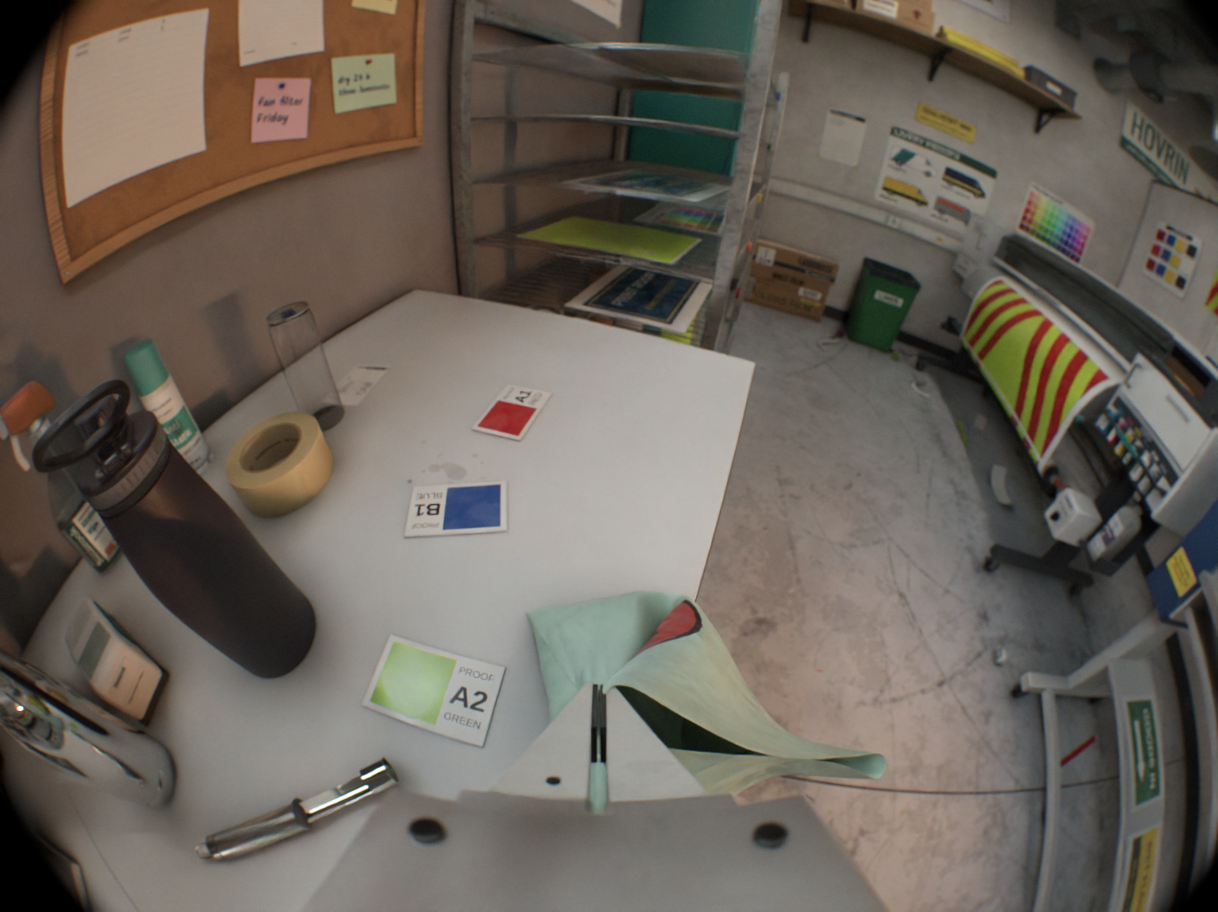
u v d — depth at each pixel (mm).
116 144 140
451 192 792
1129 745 439
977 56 1314
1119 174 1363
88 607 154
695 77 831
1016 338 1577
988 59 1290
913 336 3104
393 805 50
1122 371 978
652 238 1016
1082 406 1050
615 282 1134
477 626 309
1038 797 672
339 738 218
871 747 940
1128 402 827
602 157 1402
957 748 893
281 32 258
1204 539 396
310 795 179
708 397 577
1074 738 794
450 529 373
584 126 1189
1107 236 1741
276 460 404
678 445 496
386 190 626
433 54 542
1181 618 436
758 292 3215
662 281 1176
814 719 1020
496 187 929
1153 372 694
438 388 538
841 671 1135
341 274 612
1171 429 600
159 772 117
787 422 2087
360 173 553
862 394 2401
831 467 1860
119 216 195
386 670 265
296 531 344
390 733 232
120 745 93
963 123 1895
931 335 3035
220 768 163
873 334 2891
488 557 359
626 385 579
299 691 235
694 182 1002
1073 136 1449
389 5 379
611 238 980
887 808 787
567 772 87
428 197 736
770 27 427
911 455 1997
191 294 353
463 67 590
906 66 1810
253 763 179
